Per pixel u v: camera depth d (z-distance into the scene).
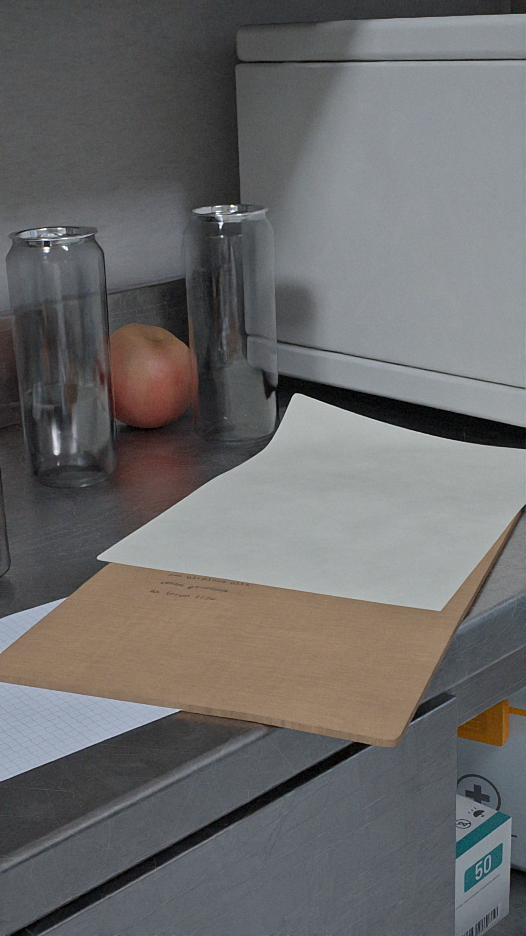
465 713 0.752
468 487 0.890
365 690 0.621
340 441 0.993
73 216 1.109
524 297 0.937
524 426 0.966
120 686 0.632
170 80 1.151
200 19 1.160
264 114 1.073
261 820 0.609
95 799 0.547
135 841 0.554
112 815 0.542
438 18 0.937
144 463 0.970
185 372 1.031
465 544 0.786
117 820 0.544
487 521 0.820
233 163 1.221
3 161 1.051
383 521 0.826
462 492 0.878
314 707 0.607
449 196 0.962
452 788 0.716
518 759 1.019
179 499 0.893
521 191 0.917
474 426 1.026
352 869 0.666
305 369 1.111
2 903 0.510
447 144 0.952
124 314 1.133
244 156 1.101
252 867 0.611
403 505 0.852
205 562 0.772
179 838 0.574
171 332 1.173
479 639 0.705
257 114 1.079
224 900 0.602
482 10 1.426
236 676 0.638
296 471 0.935
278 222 1.092
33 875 0.518
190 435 1.032
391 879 0.692
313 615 0.699
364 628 0.682
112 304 1.122
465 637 0.695
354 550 0.782
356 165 1.017
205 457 0.978
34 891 0.520
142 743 0.589
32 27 1.045
